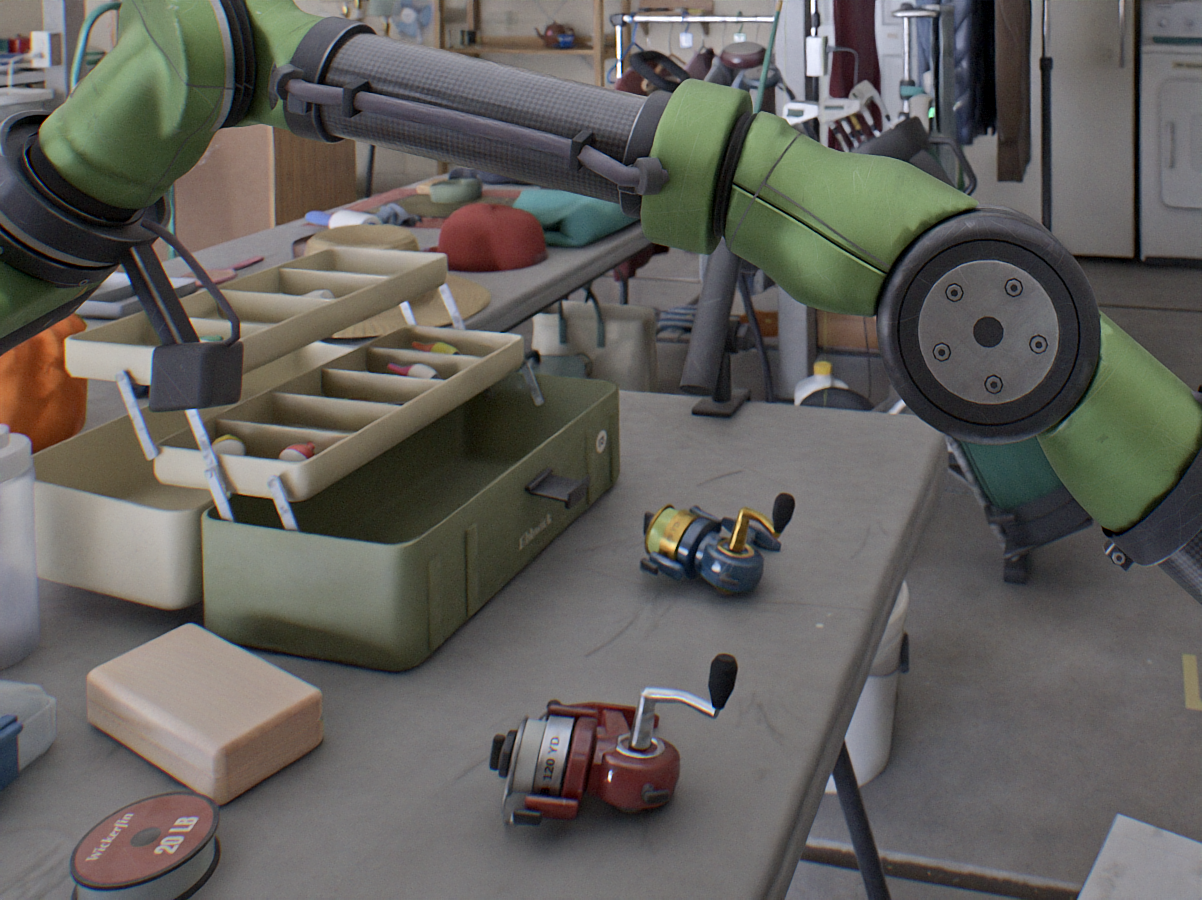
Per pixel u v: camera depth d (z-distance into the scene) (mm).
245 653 853
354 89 418
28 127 456
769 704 853
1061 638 2221
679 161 404
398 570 887
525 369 1250
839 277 394
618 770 734
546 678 887
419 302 1833
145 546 948
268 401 1085
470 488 1202
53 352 1300
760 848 715
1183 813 1765
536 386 1247
